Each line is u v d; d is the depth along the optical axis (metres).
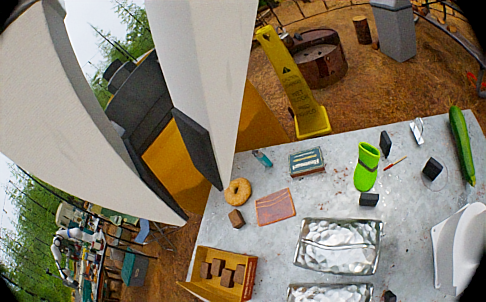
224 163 0.052
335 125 1.191
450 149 0.134
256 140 0.752
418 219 0.152
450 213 0.096
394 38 0.788
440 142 0.161
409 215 0.171
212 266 0.350
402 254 0.145
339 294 0.164
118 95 0.373
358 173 0.266
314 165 0.346
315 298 0.181
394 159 0.242
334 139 0.368
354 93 1.200
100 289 1.398
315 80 1.438
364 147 0.242
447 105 0.475
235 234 0.398
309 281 0.232
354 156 0.313
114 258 1.973
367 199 0.215
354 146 0.323
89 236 1.267
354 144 0.325
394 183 0.222
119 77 0.397
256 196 0.427
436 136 0.173
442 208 0.117
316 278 0.228
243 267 0.307
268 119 0.857
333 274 0.213
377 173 0.258
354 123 1.081
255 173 0.472
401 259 0.141
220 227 0.439
